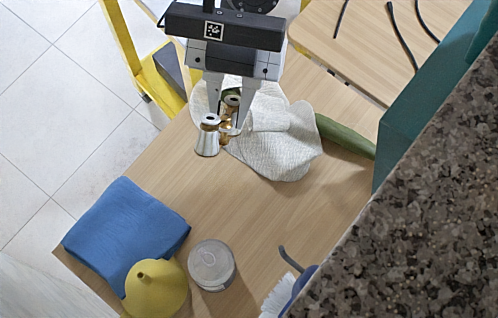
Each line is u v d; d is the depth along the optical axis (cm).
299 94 110.3
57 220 190.5
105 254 98.1
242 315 96.8
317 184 104.3
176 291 95.8
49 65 209.6
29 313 67.5
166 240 98.5
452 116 26.3
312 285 23.8
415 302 23.5
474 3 67.9
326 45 127.4
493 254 24.2
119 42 164.9
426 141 25.9
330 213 102.5
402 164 25.5
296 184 104.4
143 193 101.7
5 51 211.7
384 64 125.7
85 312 104.6
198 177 105.0
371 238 24.4
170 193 104.0
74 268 99.7
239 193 103.9
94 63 209.8
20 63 210.0
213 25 60.2
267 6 64.5
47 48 212.0
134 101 204.6
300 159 103.6
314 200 103.3
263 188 104.2
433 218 24.7
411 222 24.6
